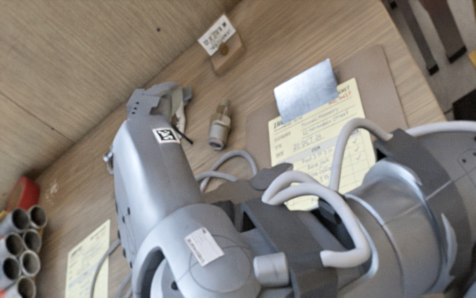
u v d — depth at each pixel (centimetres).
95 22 73.5
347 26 53.0
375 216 16.5
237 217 21.0
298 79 51.6
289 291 13.9
